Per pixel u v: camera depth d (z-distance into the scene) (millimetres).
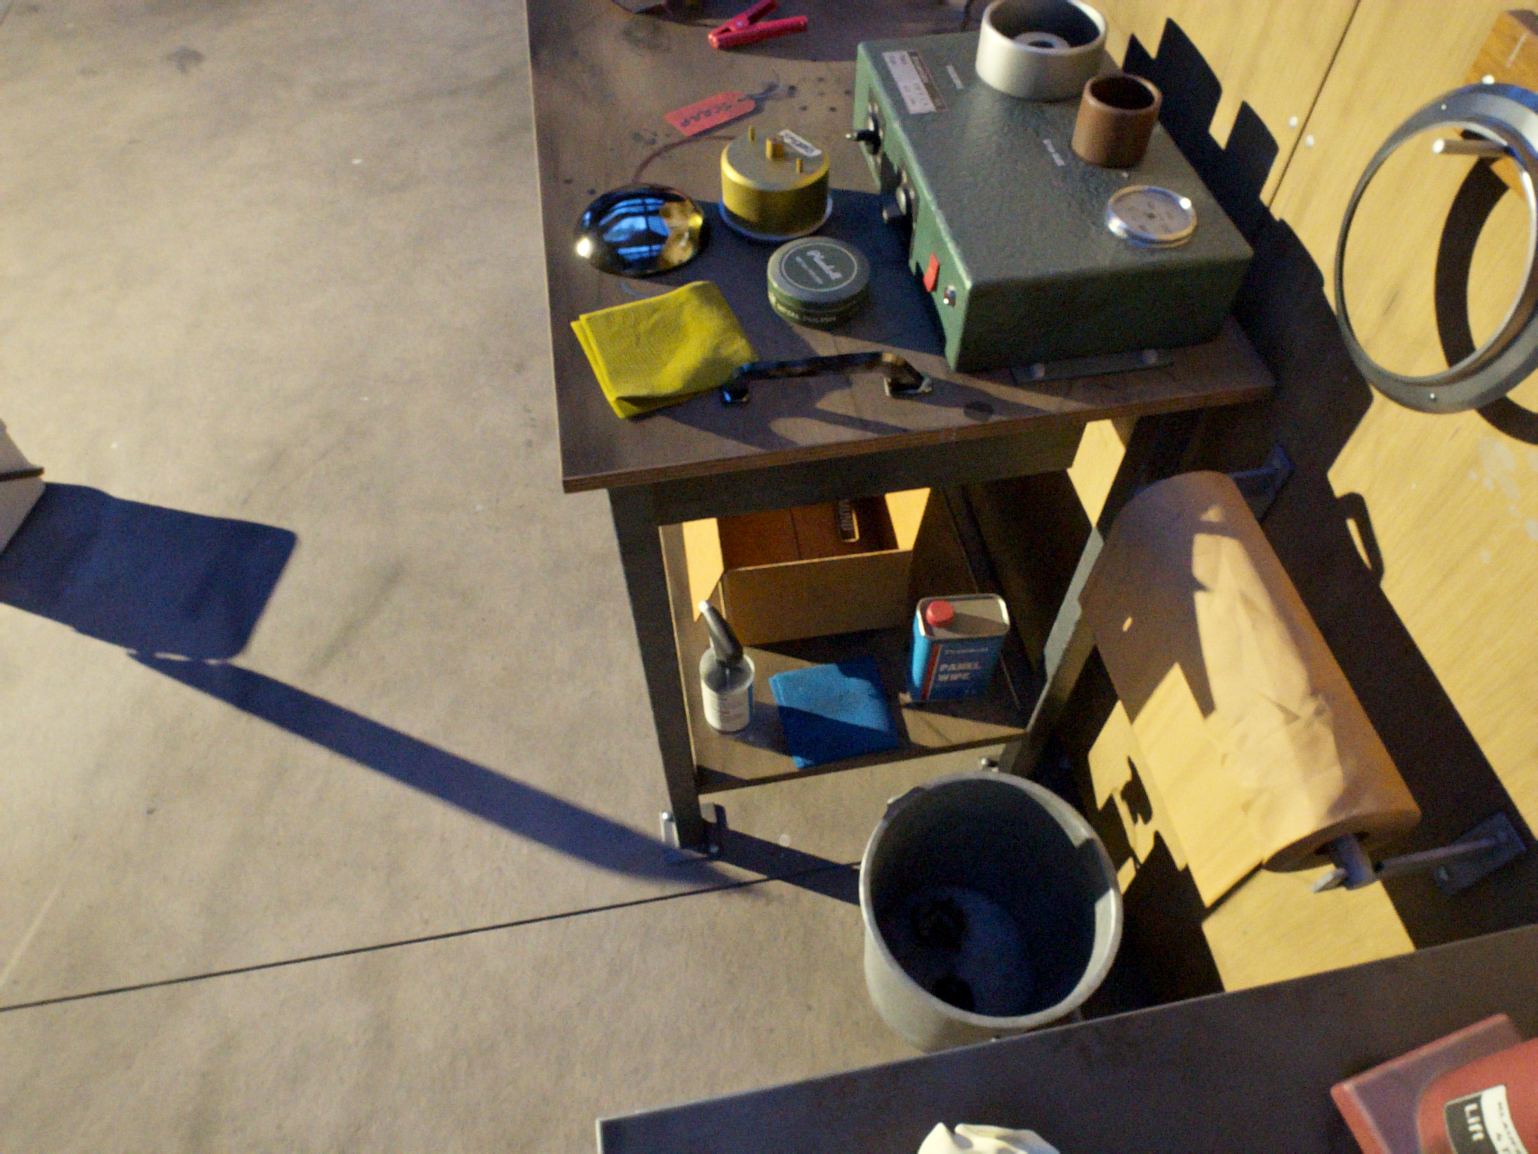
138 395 2091
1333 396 811
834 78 1142
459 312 2235
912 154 893
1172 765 827
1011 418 839
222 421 2048
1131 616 866
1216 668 760
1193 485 831
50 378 2122
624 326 896
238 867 1519
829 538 1619
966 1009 1372
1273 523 917
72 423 2046
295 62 2852
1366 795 675
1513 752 680
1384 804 672
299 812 1570
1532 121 540
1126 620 876
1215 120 911
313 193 2491
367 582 1819
